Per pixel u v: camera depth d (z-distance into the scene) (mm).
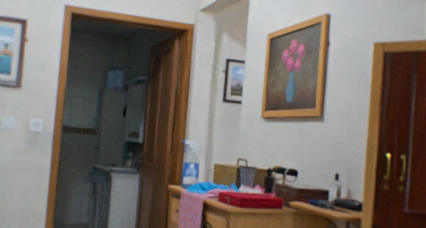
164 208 4517
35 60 4033
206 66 4382
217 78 4520
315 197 2315
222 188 2685
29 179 4013
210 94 4392
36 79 4035
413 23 1986
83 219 7523
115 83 7338
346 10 2400
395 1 2092
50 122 4066
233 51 4570
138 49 7119
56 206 7402
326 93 2494
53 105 4075
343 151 2328
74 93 7494
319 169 2493
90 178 7559
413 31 1983
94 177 6467
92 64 7580
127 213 5444
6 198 3958
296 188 2298
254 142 3173
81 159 7519
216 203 2304
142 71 6785
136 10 4293
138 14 4298
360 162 2210
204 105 4374
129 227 5450
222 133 4531
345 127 2330
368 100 2196
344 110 2348
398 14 2069
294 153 2722
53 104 4075
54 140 4064
